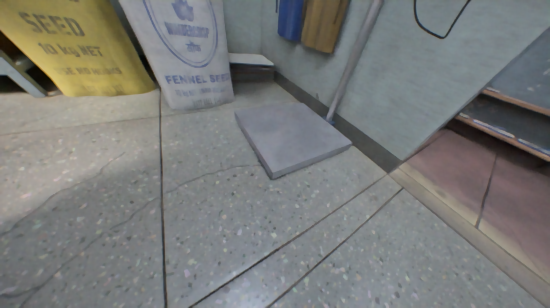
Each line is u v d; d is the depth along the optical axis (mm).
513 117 1014
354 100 716
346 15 624
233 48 1249
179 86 668
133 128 604
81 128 554
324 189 552
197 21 553
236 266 341
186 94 698
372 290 352
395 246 440
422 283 380
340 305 322
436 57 435
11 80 693
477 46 366
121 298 273
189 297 291
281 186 528
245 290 314
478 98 1125
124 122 620
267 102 1000
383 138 650
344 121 806
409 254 430
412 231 487
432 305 349
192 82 681
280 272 348
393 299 345
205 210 421
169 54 574
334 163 668
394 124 594
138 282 292
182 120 700
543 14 285
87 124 575
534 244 534
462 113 1191
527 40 307
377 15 530
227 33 1157
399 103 556
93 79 661
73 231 331
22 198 357
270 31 1152
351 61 596
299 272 354
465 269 424
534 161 991
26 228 318
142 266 311
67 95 679
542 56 863
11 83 677
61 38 548
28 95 637
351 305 325
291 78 1103
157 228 367
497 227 563
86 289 272
